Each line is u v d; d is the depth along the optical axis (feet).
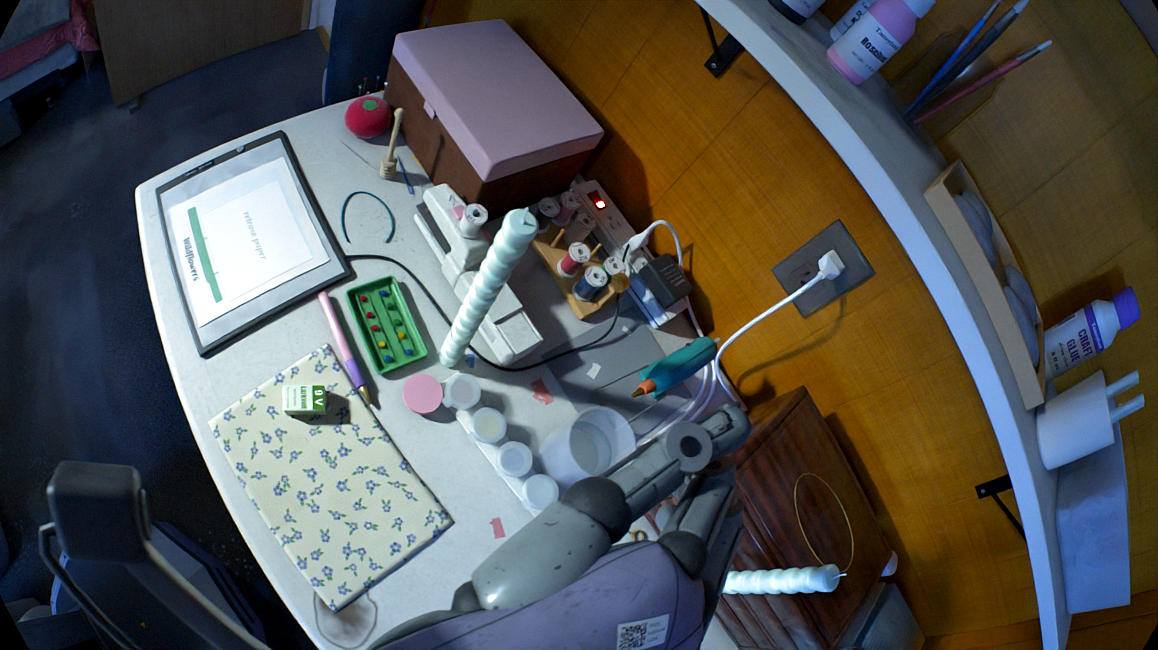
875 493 1.817
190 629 1.711
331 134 1.827
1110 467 0.637
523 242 1.013
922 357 1.463
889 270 1.456
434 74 1.652
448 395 1.569
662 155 1.987
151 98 3.602
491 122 1.660
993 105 0.931
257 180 1.569
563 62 2.138
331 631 1.112
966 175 1.016
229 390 1.279
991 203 1.071
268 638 2.496
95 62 3.193
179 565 1.939
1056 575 0.629
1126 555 0.729
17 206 2.208
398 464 1.448
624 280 1.845
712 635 1.611
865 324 1.608
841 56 0.878
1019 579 1.239
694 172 1.909
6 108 1.854
